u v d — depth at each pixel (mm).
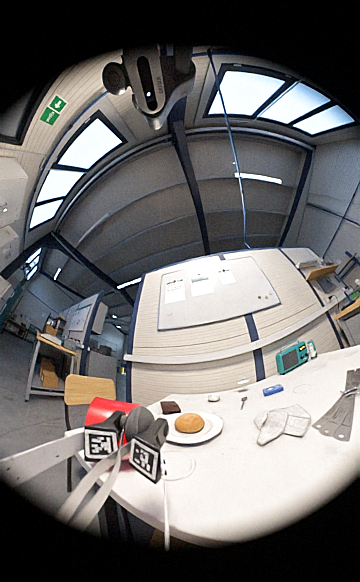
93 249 3200
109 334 7867
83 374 846
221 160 908
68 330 1560
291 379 189
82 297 5820
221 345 701
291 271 764
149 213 2538
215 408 248
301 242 1692
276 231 2717
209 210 2543
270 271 887
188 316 919
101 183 1131
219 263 1173
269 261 963
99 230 2560
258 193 1543
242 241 3647
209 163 1057
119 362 7747
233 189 1694
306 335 390
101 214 2050
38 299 2228
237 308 810
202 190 1897
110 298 6788
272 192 1285
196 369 650
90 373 992
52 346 582
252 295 819
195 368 657
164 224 2816
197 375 619
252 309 752
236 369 551
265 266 948
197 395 473
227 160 867
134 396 588
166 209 2492
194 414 170
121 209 2158
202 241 3643
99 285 5540
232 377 526
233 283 960
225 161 909
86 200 1370
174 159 996
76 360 972
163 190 1875
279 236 2719
